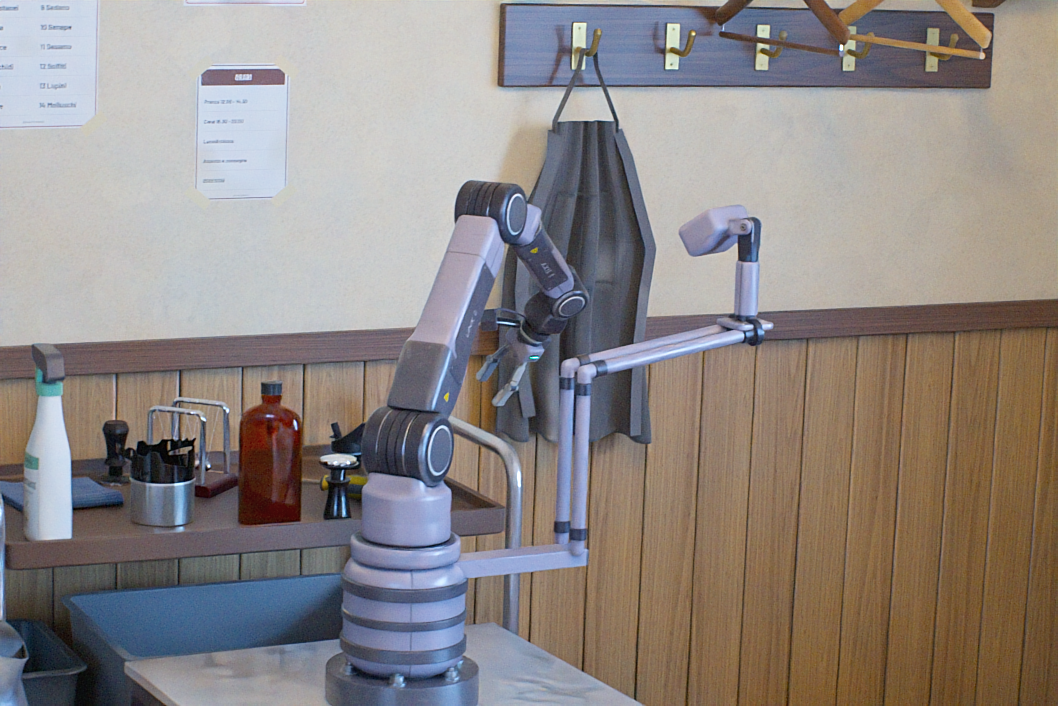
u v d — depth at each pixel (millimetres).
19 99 4164
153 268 4311
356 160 4432
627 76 4598
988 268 5023
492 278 3617
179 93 4279
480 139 4523
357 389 4504
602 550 4763
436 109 4479
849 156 4846
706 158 4718
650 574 4814
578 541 3592
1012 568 5171
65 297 4254
